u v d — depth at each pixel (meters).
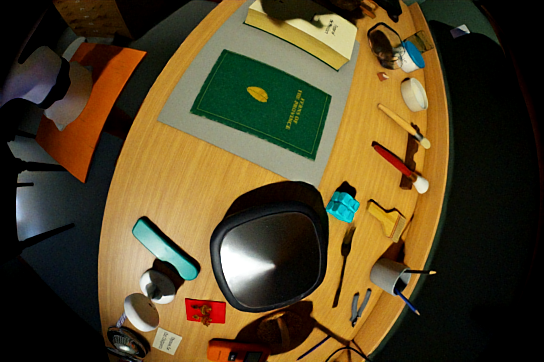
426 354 0.170
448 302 0.211
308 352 0.353
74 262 0.875
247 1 0.293
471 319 0.115
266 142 0.314
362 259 0.377
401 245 0.414
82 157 0.286
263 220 0.261
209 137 0.293
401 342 0.266
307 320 0.351
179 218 0.288
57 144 0.255
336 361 0.381
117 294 0.253
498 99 0.141
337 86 0.346
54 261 0.783
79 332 0.651
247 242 0.253
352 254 0.368
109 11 0.498
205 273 0.299
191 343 0.291
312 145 0.331
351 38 0.300
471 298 0.150
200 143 0.292
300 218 0.271
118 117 0.490
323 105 0.335
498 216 0.153
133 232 0.258
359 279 0.379
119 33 0.793
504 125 0.136
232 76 0.294
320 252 0.282
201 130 0.289
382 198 0.384
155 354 0.266
